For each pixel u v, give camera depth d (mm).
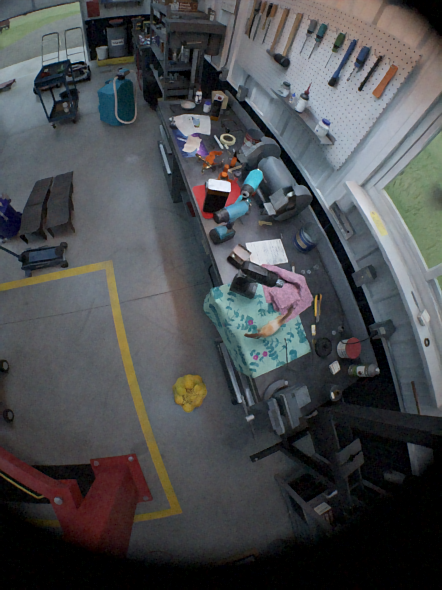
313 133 889
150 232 2132
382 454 686
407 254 668
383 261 787
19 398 1287
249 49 1217
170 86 1777
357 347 866
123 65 3951
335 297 1066
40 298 1714
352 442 656
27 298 1692
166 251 2063
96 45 3813
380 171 724
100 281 1865
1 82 3660
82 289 1811
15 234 1878
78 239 2014
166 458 1264
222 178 1337
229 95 1709
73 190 2262
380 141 670
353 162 841
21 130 2710
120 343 1657
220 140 1503
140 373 1570
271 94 1202
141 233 2117
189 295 1905
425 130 474
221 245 1131
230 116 1684
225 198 1064
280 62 946
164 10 1501
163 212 2247
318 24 656
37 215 1890
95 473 1107
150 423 1392
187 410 1170
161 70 2349
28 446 1105
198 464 1260
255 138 1365
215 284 1771
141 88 3386
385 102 557
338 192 987
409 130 519
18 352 1465
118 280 1890
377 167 714
